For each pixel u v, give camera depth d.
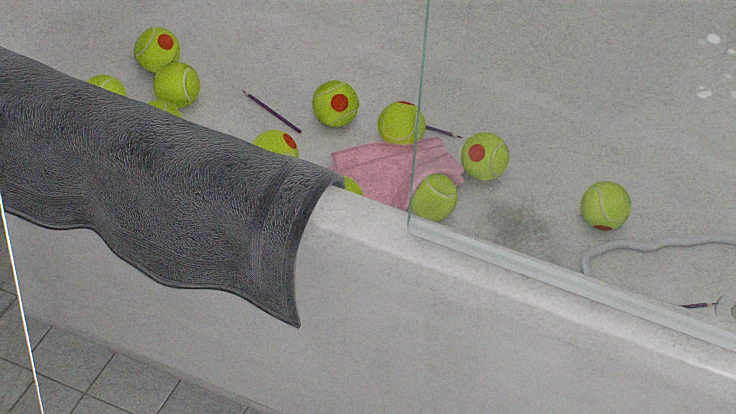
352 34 2.226
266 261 1.590
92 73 2.163
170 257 1.646
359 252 1.546
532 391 1.595
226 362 1.816
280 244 1.557
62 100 1.623
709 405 1.488
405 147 2.055
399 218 1.556
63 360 1.956
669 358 1.449
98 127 1.607
